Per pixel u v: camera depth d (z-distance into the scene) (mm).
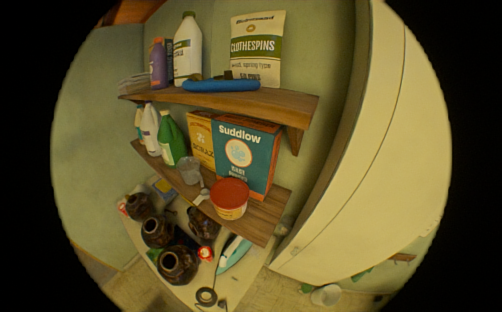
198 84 187
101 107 485
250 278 491
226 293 412
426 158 96
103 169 595
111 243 628
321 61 257
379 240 208
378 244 213
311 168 413
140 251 484
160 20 397
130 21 501
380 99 127
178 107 625
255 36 253
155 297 615
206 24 333
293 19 226
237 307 737
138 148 672
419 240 201
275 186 511
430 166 91
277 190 494
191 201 422
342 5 139
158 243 457
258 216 396
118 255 677
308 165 415
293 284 948
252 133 335
